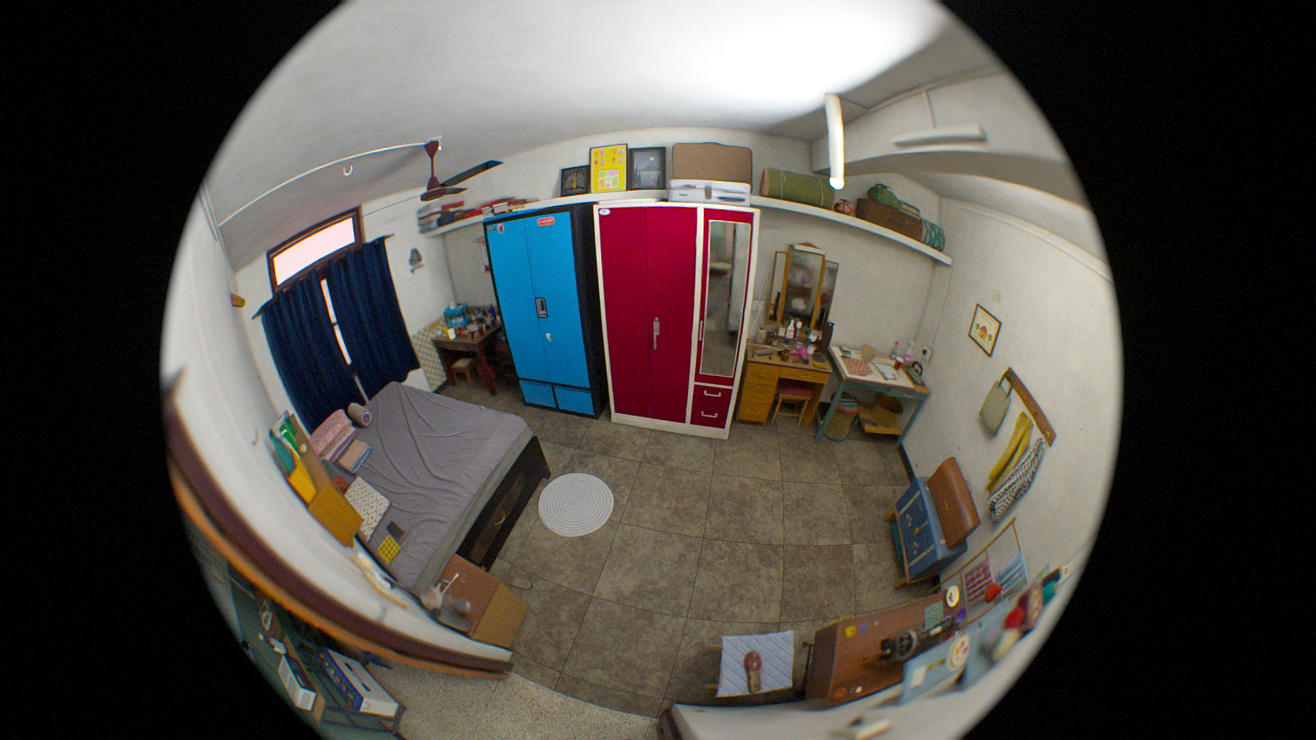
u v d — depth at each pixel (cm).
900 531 134.5
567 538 184.8
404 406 198.7
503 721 56.7
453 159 165.2
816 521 181.1
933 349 176.7
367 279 186.8
